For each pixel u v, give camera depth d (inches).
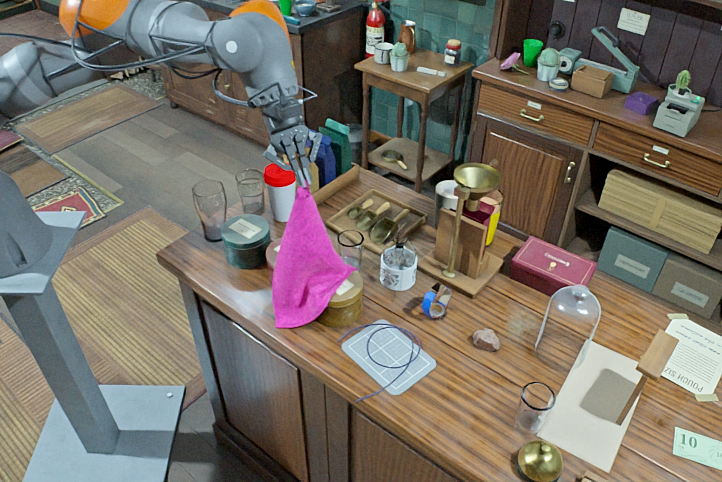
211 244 60.72
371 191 67.12
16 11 235.58
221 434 79.61
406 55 111.46
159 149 146.08
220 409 75.88
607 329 51.87
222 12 128.23
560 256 55.91
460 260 55.77
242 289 55.60
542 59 94.32
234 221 58.43
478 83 100.15
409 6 120.87
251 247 56.19
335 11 121.75
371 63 115.71
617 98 91.06
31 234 55.98
